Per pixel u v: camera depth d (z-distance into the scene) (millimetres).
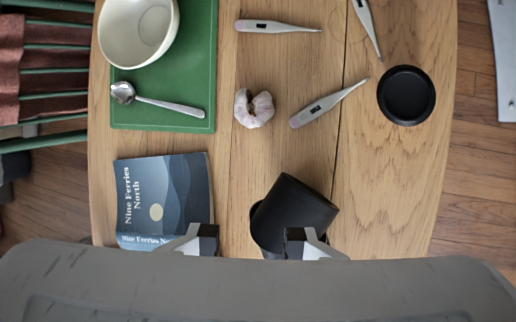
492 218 1045
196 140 576
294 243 168
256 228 454
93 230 711
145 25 562
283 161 528
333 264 130
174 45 556
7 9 1844
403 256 481
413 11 419
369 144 476
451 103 422
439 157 441
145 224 611
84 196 1750
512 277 1031
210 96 547
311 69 489
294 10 481
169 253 149
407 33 428
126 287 111
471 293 106
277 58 504
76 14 1588
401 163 463
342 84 479
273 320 100
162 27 550
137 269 122
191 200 580
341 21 460
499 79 954
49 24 808
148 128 602
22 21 726
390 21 434
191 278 119
